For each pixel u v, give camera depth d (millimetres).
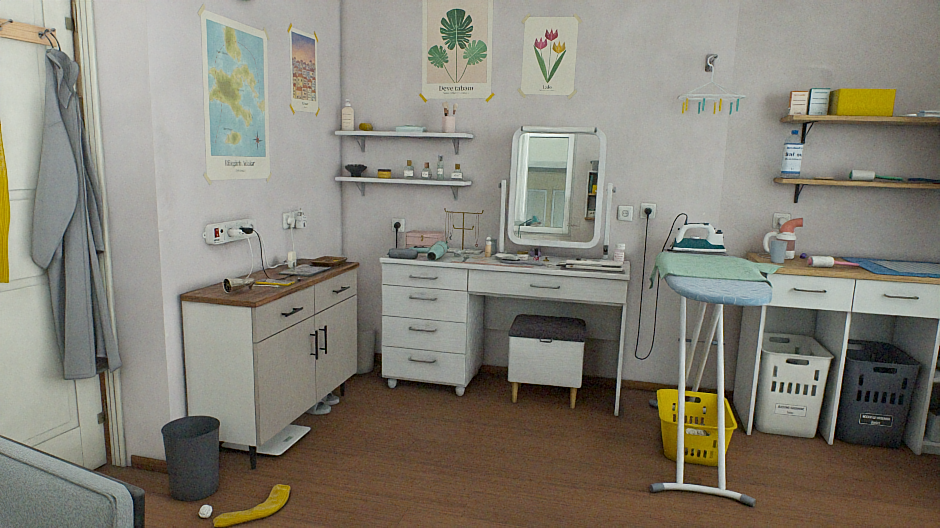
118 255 2504
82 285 2329
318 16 3537
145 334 2538
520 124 3653
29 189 2261
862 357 3362
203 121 2649
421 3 3670
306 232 3586
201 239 2693
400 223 3921
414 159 3841
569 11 3483
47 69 2201
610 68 3482
